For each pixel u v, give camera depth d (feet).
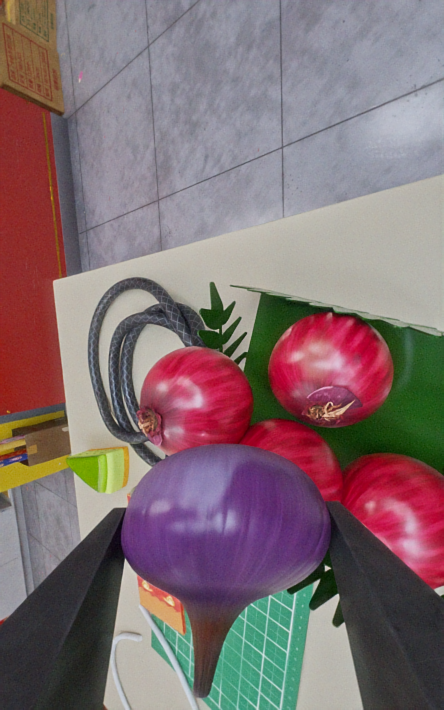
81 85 5.358
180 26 3.975
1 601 9.400
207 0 3.696
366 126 2.875
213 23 3.687
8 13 5.249
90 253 5.838
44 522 8.971
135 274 1.288
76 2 5.157
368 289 0.763
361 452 0.820
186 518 0.292
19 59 5.178
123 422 1.413
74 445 1.814
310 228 0.830
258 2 3.333
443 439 0.706
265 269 0.925
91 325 1.455
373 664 0.275
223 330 1.049
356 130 2.929
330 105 3.036
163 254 1.175
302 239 0.847
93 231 5.690
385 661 0.253
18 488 9.774
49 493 8.478
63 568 0.311
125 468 1.480
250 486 0.303
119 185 5.088
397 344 0.737
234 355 1.035
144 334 1.302
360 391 0.602
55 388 5.831
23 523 9.935
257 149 3.554
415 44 2.588
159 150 4.461
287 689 1.068
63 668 0.240
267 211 3.576
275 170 3.456
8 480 6.507
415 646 0.230
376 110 2.812
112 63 4.821
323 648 0.971
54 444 6.444
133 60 4.545
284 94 3.291
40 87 5.435
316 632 0.979
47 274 5.624
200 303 1.095
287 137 3.329
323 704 0.997
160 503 0.310
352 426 0.825
